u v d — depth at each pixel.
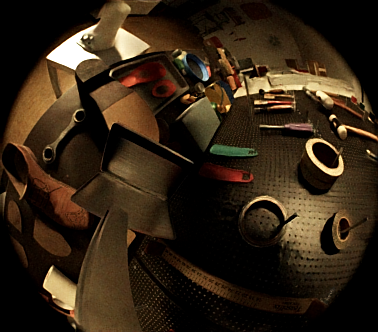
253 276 0.120
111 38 0.122
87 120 0.164
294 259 0.093
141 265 0.237
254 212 0.195
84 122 0.153
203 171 0.324
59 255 0.085
